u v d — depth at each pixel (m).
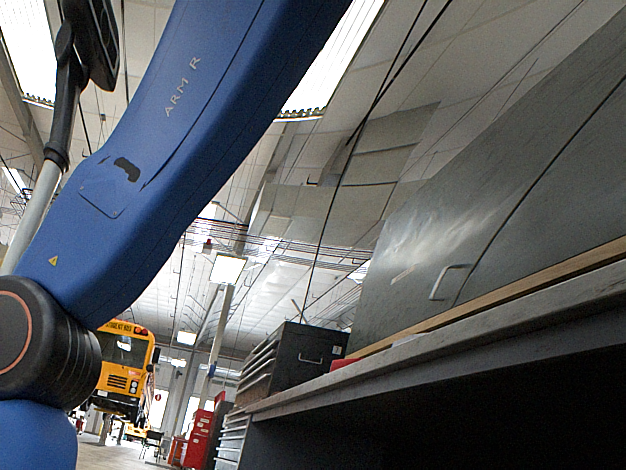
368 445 1.880
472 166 1.584
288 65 0.358
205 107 0.335
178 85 0.345
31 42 4.711
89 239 0.363
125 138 0.362
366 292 1.898
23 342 0.354
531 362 0.572
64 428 0.438
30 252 0.391
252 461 1.943
